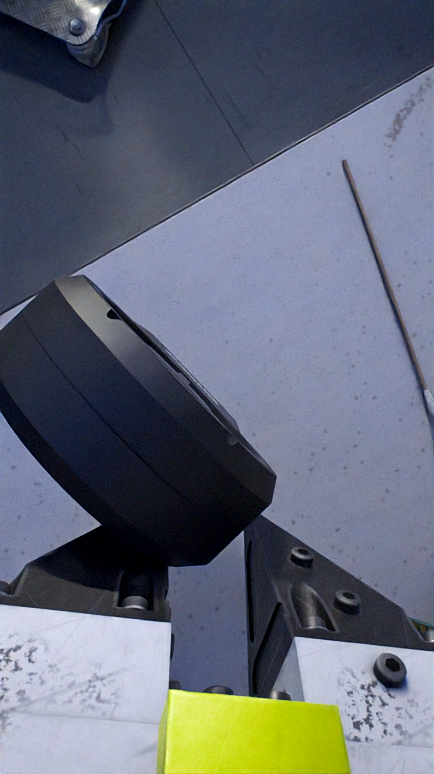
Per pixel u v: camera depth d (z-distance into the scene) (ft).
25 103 3.715
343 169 1.115
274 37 3.816
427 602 1.094
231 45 3.799
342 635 0.423
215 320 1.092
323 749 0.305
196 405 0.438
